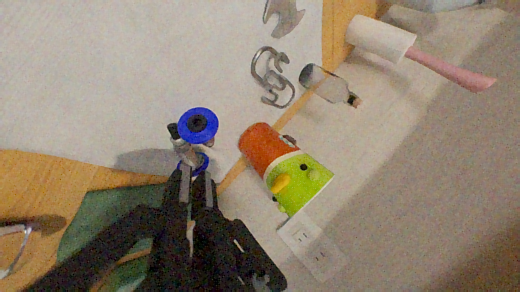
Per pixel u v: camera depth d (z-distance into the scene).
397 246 0.205
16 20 0.055
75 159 0.104
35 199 0.099
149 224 0.070
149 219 0.071
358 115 0.278
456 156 0.199
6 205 0.091
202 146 0.200
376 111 0.267
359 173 0.255
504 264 0.156
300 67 0.227
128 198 0.163
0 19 0.054
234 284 0.069
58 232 0.129
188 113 0.146
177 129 0.146
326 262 0.233
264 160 0.208
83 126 0.096
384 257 0.208
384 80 0.272
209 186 0.119
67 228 0.131
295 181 0.181
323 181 0.175
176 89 0.129
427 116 0.229
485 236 0.165
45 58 0.065
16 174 0.084
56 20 0.060
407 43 0.187
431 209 0.198
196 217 0.108
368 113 0.272
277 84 0.219
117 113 0.108
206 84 0.146
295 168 0.188
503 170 0.173
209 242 0.085
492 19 0.217
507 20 0.211
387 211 0.224
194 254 0.091
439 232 0.186
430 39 0.250
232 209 0.330
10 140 0.073
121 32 0.080
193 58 0.121
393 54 0.207
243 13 0.121
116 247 0.053
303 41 0.193
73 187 0.115
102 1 0.066
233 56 0.144
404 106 0.249
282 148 0.208
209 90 0.152
